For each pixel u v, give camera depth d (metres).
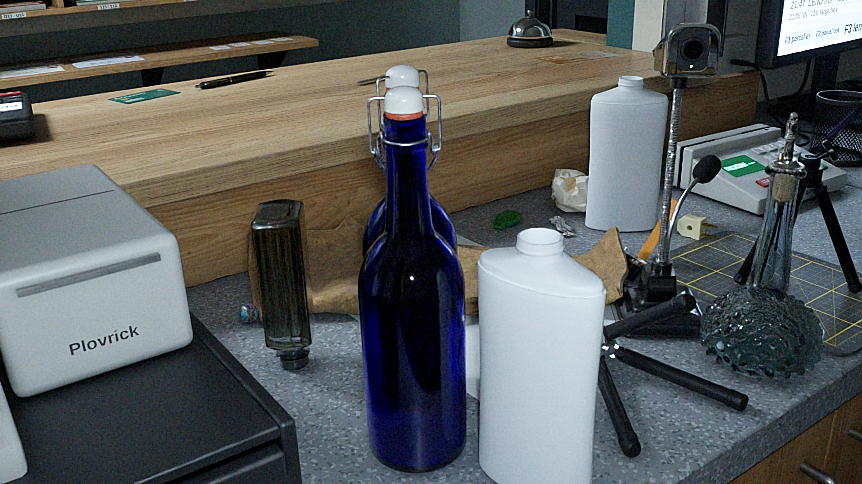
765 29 1.250
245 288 0.826
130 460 0.401
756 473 0.652
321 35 3.378
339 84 1.152
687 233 0.920
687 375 0.621
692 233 0.915
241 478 0.411
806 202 1.020
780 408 0.604
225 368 0.483
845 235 0.915
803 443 0.692
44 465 0.398
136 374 0.478
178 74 3.069
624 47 1.392
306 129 0.915
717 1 1.241
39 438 0.420
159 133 0.918
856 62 1.737
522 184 1.075
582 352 0.460
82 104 1.079
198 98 1.091
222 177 0.802
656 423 0.592
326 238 0.902
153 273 0.473
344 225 0.918
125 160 0.818
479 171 1.022
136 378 0.473
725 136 1.096
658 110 0.887
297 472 0.443
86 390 0.462
